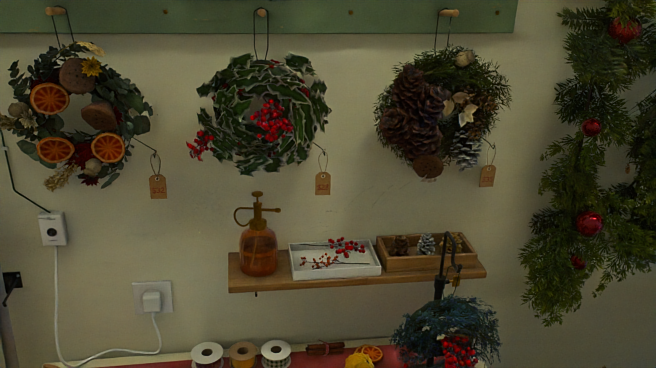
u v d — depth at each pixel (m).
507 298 1.507
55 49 1.026
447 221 1.387
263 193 1.292
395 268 1.276
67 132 1.135
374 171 1.307
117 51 1.128
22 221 1.242
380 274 1.268
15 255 1.272
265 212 1.312
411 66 1.112
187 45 1.141
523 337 1.569
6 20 1.063
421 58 1.136
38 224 1.250
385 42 1.192
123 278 1.331
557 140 1.339
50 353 1.385
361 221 1.355
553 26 1.227
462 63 1.129
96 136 1.099
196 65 1.159
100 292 1.337
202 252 1.331
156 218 1.281
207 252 1.333
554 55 1.254
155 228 1.291
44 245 1.245
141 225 1.283
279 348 1.389
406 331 1.216
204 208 1.287
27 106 1.068
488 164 1.340
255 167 1.173
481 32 1.193
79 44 1.047
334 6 1.131
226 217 1.304
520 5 1.199
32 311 1.333
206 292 1.376
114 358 1.385
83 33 1.091
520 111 1.296
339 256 1.329
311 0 1.121
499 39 1.222
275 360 1.352
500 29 1.195
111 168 1.185
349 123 1.253
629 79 1.153
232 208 1.297
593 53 1.080
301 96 1.125
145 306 1.330
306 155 1.192
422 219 1.376
